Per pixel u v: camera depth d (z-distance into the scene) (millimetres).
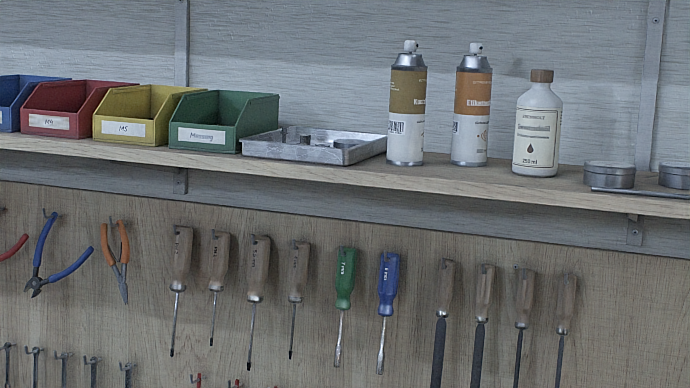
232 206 1698
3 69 1823
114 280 1789
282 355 1700
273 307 1692
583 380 1535
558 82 1499
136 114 1634
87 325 1823
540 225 1541
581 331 1524
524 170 1366
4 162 1854
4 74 1824
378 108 1598
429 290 1594
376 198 1623
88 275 1805
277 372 1709
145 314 1778
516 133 1374
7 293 1871
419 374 1623
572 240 1529
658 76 1440
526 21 1500
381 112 1598
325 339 1669
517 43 1510
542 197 1282
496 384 1582
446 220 1590
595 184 1308
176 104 1543
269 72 1651
